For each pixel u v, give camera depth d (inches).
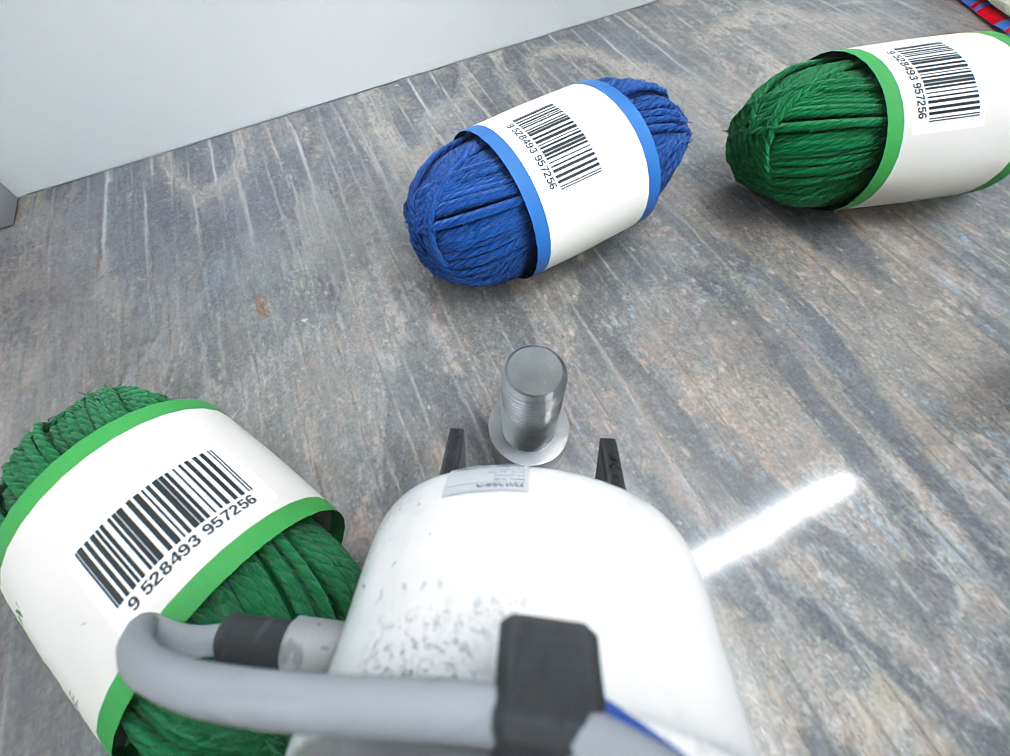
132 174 12.61
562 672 2.12
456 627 3.08
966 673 5.83
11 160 11.79
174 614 4.46
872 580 6.42
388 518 4.37
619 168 7.89
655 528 3.90
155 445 5.61
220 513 5.11
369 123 12.91
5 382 9.37
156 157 12.92
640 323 8.85
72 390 9.14
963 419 7.43
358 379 8.73
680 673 2.94
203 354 9.33
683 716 2.69
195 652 3.94
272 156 12.50
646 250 9.76
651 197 8.42
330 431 8.23
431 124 12.65
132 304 10.18
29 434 6.21
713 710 2.84
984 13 12.96
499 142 7.74
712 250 9.62
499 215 7.66
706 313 8.85
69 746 6.20
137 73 11.39
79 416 6.04
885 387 7.81
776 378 8.05
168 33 11.02
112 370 9.31
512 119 8.09
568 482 4.09
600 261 9.71
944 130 7.78
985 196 9.75
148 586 4.61
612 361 8.49
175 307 10.03
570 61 13.68
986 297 8.53
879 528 6.74
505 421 6.59
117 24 10.56
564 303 9.24
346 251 10.46
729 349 8.42
